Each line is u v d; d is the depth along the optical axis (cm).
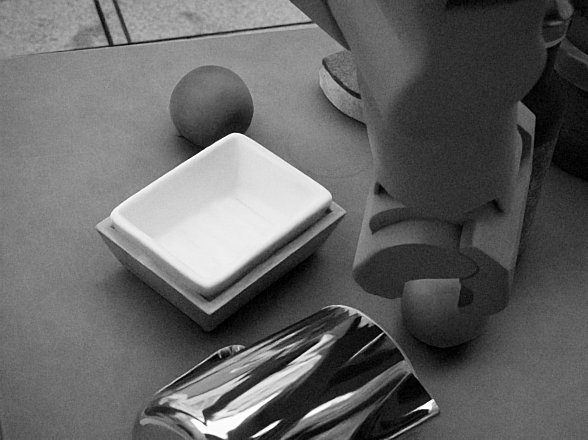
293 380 64.9
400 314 81.5
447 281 77.0
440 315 76.8
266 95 95.5
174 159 89.8
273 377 64.8
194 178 82.6
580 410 77.4
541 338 81.1
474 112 49.1
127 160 89.3
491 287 63.3
